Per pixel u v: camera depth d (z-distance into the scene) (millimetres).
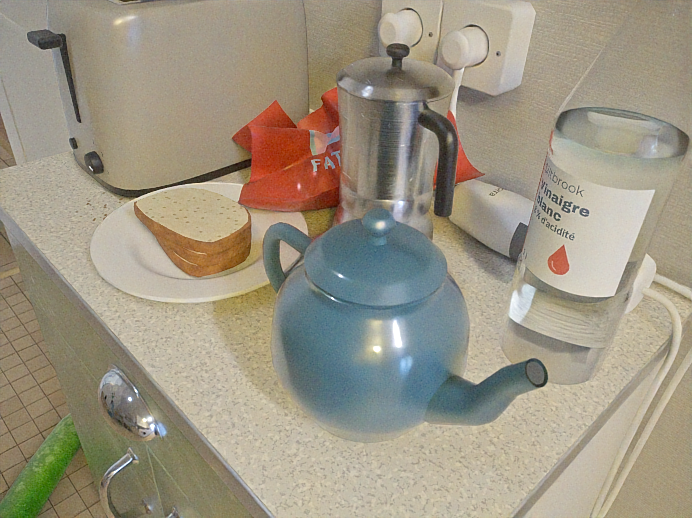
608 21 511
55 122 1228
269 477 357
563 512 518
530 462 372
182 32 557
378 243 336
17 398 1482
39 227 573
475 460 372
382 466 366
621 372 441
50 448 1259
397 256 331
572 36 539
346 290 318
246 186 606
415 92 422
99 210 603
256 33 613
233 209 530
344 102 445
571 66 550
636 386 457
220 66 599
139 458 620
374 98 422
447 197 431
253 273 496
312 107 854
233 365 432
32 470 1218
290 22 640
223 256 495
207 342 451
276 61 645
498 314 491
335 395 329
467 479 361
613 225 348
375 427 339
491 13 550
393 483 356
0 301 1785
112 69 540
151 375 421
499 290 518
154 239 548
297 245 397
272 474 358
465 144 675
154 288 474
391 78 432
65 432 1291
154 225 505
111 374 532
